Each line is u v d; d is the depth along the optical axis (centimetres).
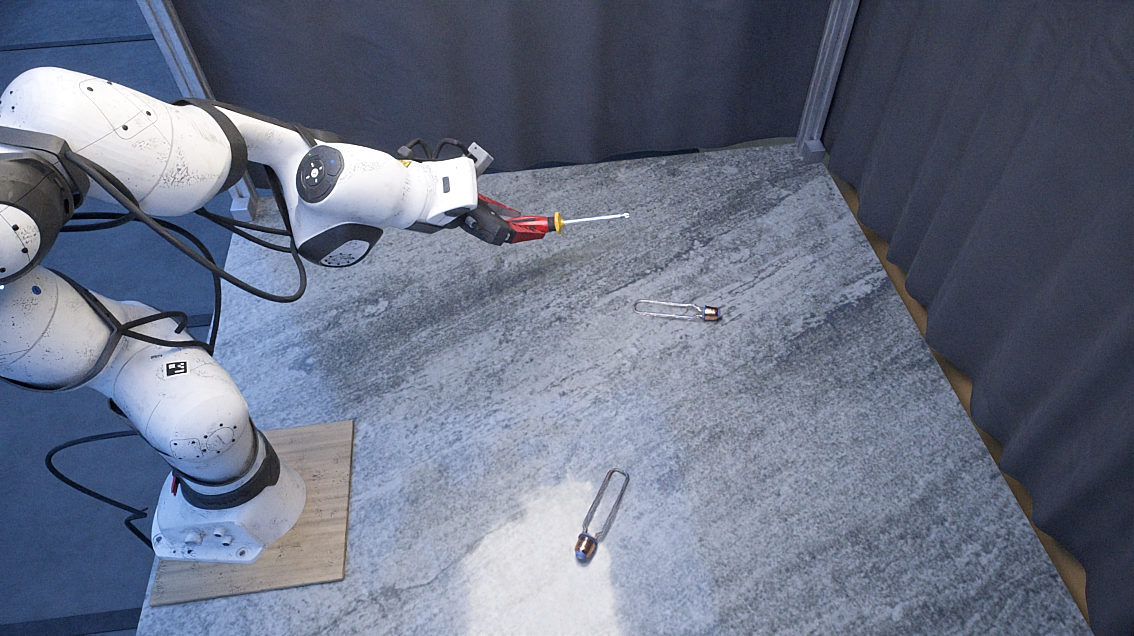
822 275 143.5
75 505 206.3
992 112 110.3
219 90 145.2
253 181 162.8
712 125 165.4
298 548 108.5
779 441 119.7
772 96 163.6
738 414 123.2
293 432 121.5
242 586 105.0
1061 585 103.8
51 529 201.8
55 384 73.0
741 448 119.0
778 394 125.6
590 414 123.8
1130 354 90.0
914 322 135.3
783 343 132.8
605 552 108.2
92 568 194.4
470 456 119.0
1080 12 93.5
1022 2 103.1
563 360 131.2
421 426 122.9
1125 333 89.1
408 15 136.9
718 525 110.5
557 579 105.7
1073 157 96.0
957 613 101.6
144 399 80.4
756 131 170.1
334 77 145.9
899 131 134.9
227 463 95.1
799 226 152.6
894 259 144.2
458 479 116.4
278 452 119.1
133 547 198.0
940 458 117.1
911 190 137.5
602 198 159.6
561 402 125.4
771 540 108.9
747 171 164.6
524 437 121.1
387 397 126.8
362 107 152.9
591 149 164.6
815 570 105.8
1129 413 91.1
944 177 126.9
